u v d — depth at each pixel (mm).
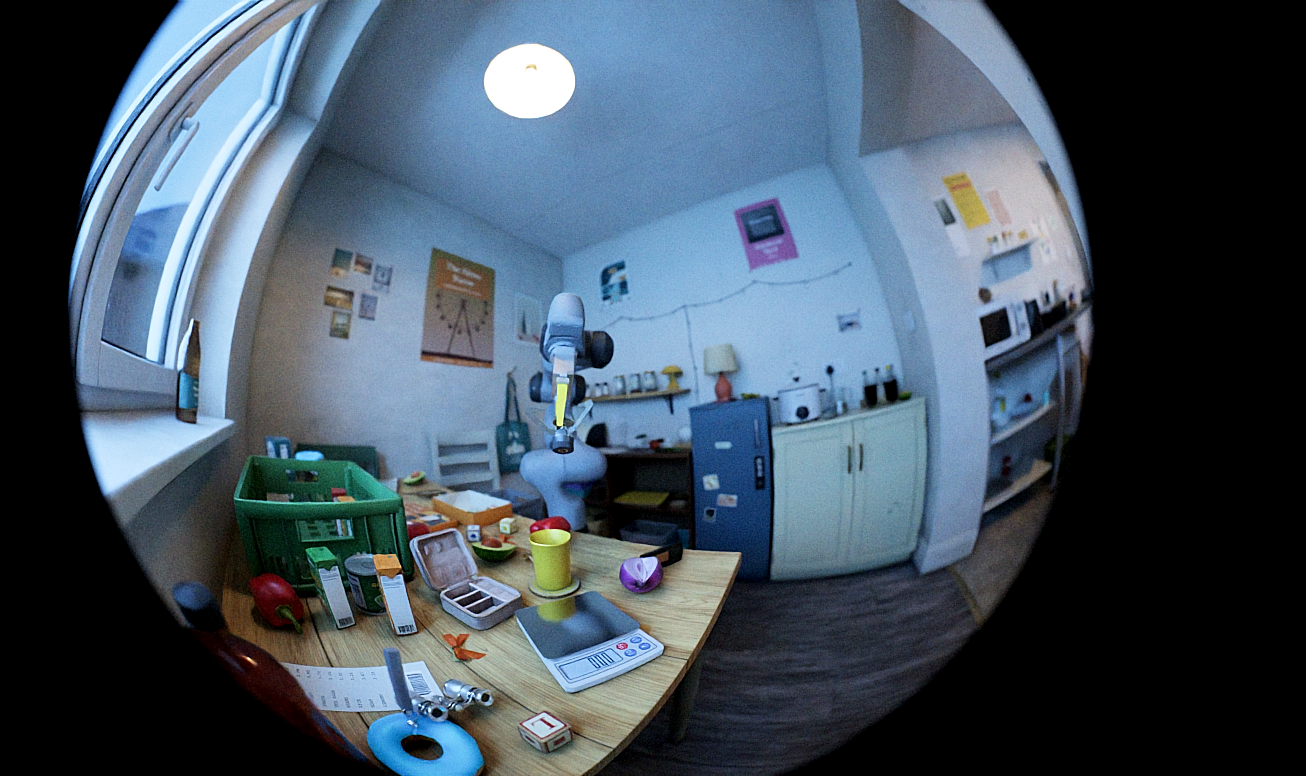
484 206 1924
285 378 884
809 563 834
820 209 1466
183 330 299
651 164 1637
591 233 2362
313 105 636
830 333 1342
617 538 1549
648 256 2189
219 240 433
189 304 324
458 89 1054
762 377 1542
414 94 1021
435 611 271
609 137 1433
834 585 680
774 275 1608
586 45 917
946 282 663
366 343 1251
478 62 940
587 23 816
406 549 364
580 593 361
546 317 2394
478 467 1575
